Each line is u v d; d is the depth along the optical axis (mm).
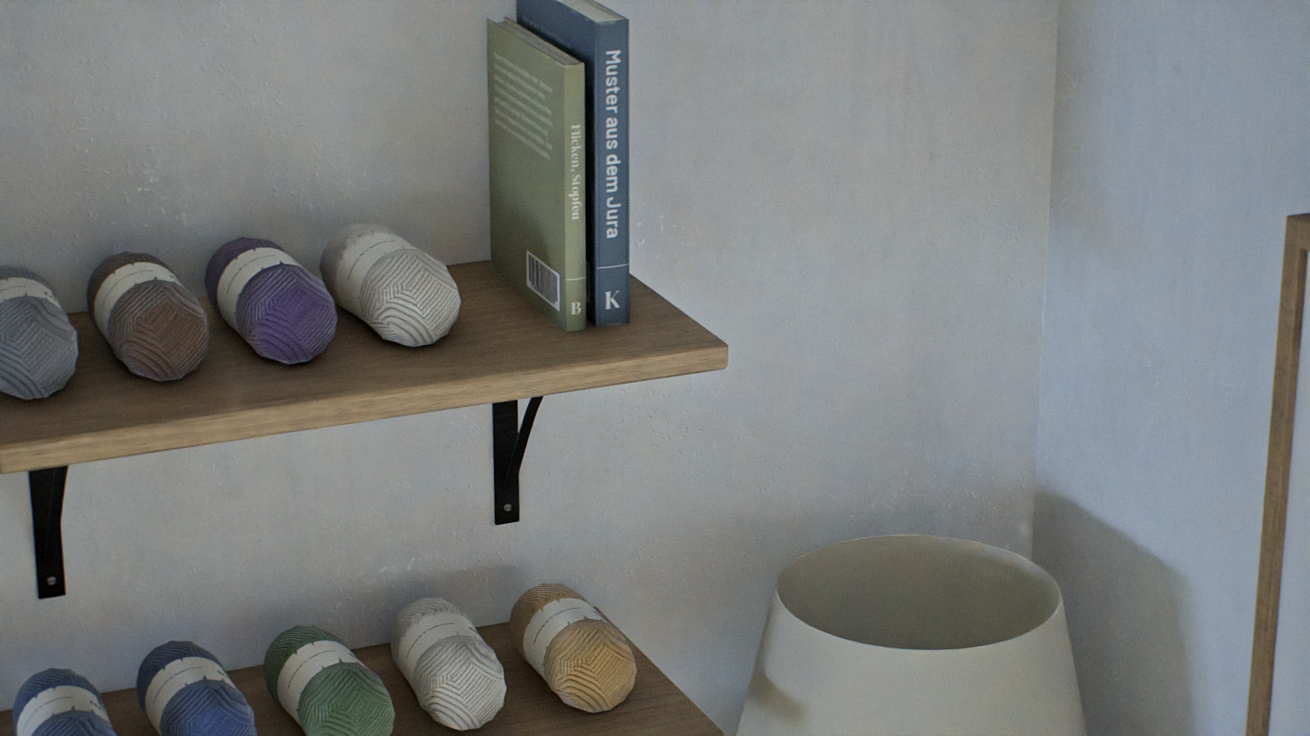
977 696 2446
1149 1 2513
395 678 2513
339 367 2251
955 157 2656
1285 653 2425
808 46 2560
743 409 2652
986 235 2696
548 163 2313
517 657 2553
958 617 2695
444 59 2428
